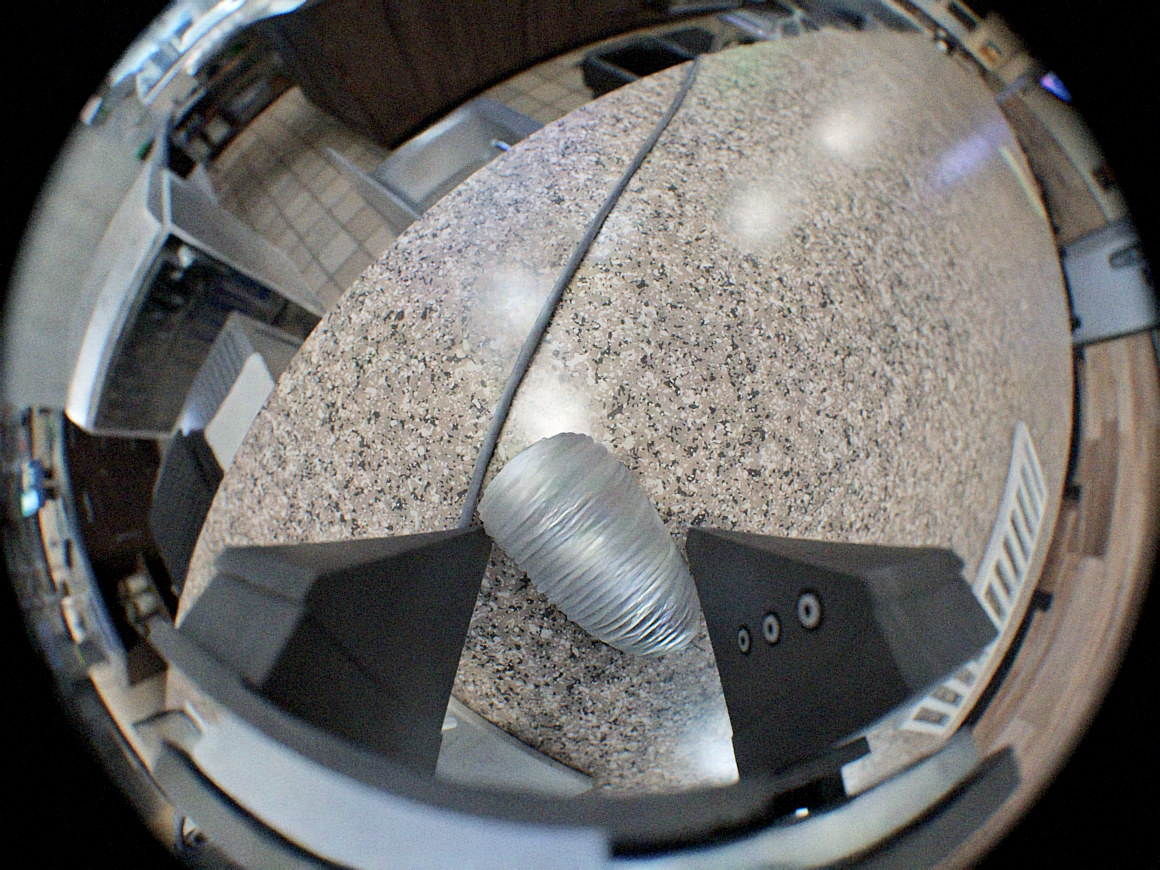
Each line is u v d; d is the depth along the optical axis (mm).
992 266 162
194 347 653
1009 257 167
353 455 139
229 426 423
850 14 479
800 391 146
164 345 524
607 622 100
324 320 142
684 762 133
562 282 140
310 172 1261
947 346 152
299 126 1288
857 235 153
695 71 154
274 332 574
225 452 418
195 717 115
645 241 148
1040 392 158
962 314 155
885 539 143
